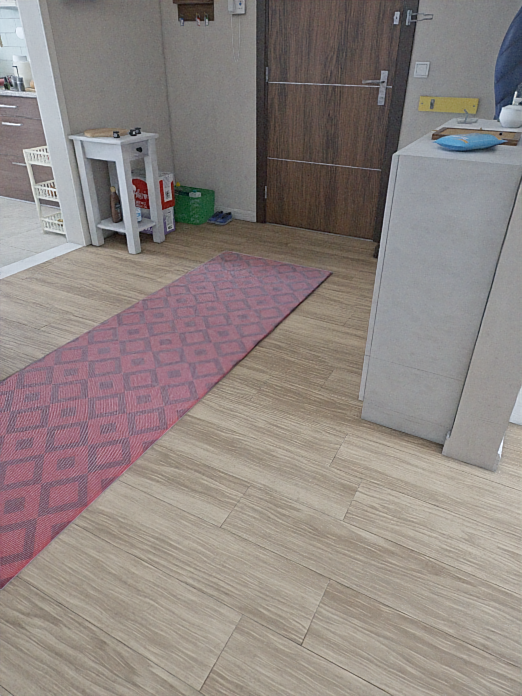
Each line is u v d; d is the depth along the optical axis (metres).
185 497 1.517
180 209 3.876
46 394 1.955
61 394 1.956
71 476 1.582
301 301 2.699
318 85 3.269
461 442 1.633
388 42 2.970
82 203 3.325
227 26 3.371
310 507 1.489
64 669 1.097
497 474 1.615
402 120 3.128
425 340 1.580
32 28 2.812
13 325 2.447
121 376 2.068
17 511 1.462
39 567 1.310
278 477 1.592
